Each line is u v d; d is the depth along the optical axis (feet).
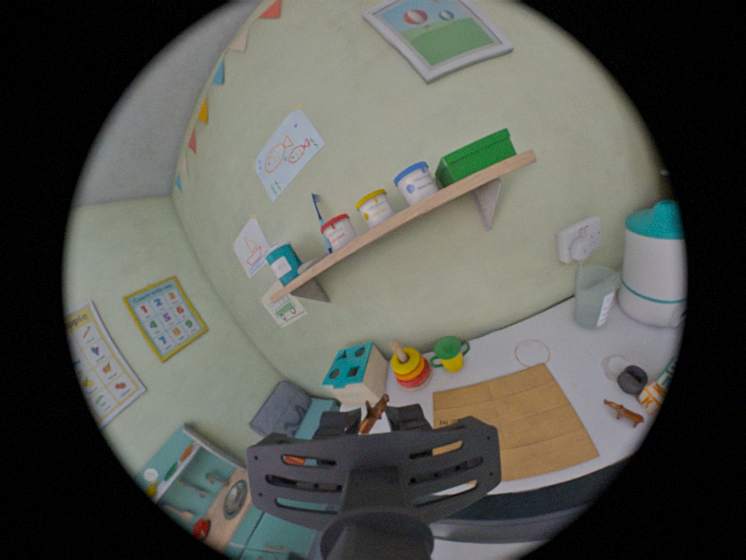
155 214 1.573
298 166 1.169
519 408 0.626
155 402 0.893
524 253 1.005
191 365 1.656
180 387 1.337
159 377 1.112
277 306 2.030
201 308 2.190
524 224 0.921
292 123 0.994
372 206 0.876
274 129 1.042
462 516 0.797
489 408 0.753
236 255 1.871
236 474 1.157
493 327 1.347
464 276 1.233
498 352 1.087
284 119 0.986
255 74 0.759
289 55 0.655
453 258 1.200
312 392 3.155
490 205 0.817
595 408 0.303
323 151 1.074
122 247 0.979
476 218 1.025
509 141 0.474
